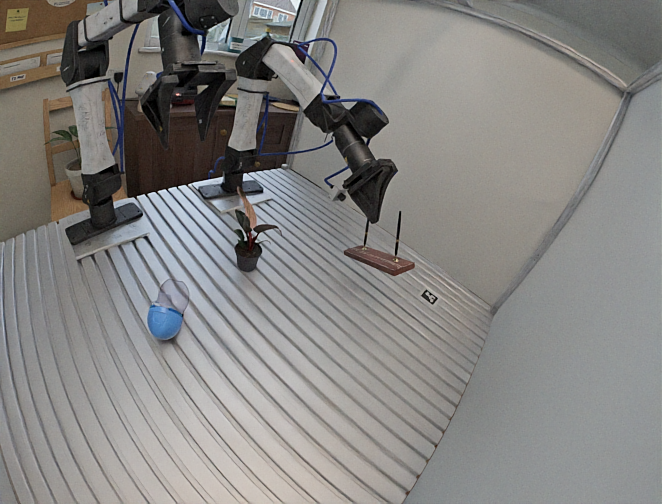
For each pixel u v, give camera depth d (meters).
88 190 0.439
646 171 0.213
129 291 0.447
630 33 0.678
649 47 0.629
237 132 0.678
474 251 0.748
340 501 0.295
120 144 0.446
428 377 0.505
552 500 0.105
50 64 0.644
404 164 0.796
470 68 0.574
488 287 0.751
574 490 0.094
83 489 0.181
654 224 0.166
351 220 0.898
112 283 0.444
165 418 0.313
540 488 0.126
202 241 0.617
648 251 0.165
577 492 0.091
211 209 0.733
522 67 0.492
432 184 0.764
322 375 0.452
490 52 0.524
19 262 0.368
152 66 1.099
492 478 0.194
